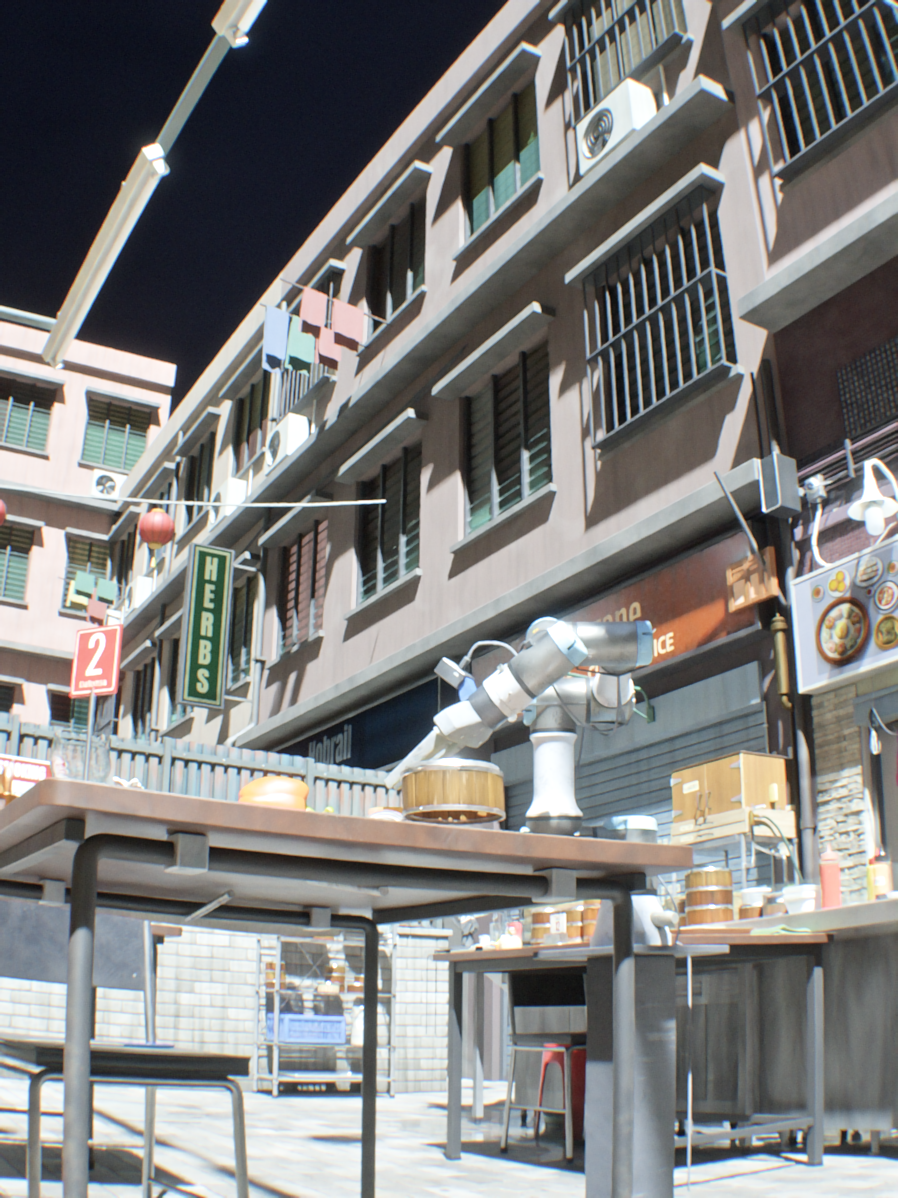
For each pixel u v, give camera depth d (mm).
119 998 6517
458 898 1648
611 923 1752
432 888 1222
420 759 1639
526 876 1281
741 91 8003
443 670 1666
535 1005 4393
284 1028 6601
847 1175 3062
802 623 6496
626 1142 1234
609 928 1749
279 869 1138
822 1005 3520
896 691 5903
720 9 8372
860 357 6598
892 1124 3294
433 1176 3513
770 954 3475
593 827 1836
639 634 1678
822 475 6743
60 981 2106
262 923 1786
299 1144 4263
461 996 4142
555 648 1600
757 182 7704
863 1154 3454
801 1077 3688
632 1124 1246
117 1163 3367
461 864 1271
